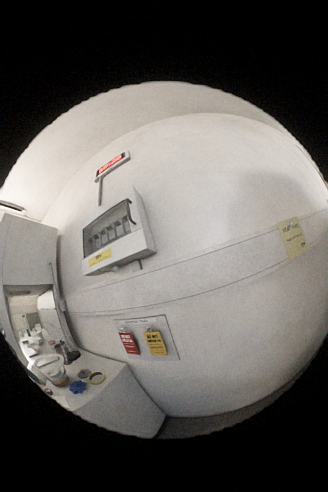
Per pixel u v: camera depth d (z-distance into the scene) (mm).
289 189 236
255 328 270
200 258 315
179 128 452
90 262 380
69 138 337
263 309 271
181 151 419
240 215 325
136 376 381
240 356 267
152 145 488
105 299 404
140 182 464
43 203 908
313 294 167
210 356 305
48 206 1035
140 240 320
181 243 380
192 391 289
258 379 191
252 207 311
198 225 368
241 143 316
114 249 347
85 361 355
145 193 446
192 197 382
